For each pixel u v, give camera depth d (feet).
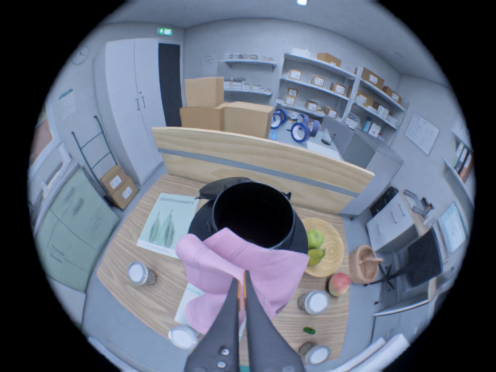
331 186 1.554
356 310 2.091
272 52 4.545
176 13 1.560
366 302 2.191
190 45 4.468
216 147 1.574
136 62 2.050
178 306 0.839
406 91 2.396
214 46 4.587
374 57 2.581
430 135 1.643
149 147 4.627
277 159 1.498
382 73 3.008
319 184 1.586
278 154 1.449
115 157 3.861
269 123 1.860
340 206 1.753
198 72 5.891
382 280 2.323
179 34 3.510
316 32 3.002
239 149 1.524
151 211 1.537
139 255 1.101
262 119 1.640
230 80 5.412
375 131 4.785
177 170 2.067
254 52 4.707
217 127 1.980
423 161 2.327
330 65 3.444
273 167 1.591
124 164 4.114
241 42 4.328
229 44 4.468
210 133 1.449
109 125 2.690
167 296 0.882
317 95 5.654
